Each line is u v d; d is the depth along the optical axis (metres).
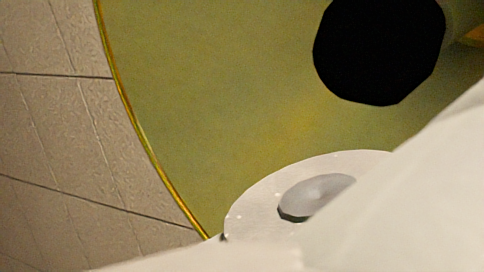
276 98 0.500
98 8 0.492
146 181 1.842
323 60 0.402
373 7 0.388
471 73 0.456
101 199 2.053
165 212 1.840
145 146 0.520
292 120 0.499
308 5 0.480
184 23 0.494
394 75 0.389
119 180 1.935
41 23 1.884
